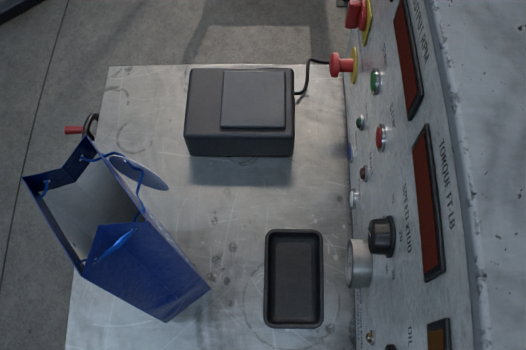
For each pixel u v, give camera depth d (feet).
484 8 1.174
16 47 6.806
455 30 1.144
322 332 2.311
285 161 2.673
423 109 1.288
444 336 1.035
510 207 0.958
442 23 1.153
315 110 2.795
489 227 0.943
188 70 2.931
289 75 2.602
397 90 1.572
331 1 6.925
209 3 6.967
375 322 1.844
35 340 5.134
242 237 2.512
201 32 6.749
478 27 1.148
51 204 1.595
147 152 2.719
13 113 6.335
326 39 6.640
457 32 1.141
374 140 1.955
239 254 2.477
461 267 0.995
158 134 2.762
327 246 2.480
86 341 2.316
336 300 2.370
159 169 2.676
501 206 0.960
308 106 2.806
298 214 2.552
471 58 1.109
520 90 1.071
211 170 2.664
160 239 1.486
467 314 0.944
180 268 1.842
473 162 1.001
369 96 2.056
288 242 2.481
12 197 5.837
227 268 2.450
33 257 5.523
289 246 2.473
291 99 2.546
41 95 6.438
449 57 1.112
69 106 6.337
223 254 2.479
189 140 2.506
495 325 0.865
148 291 1.828
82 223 1.857
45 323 5.211
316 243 2.456
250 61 6.519
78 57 6.663
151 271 1.760
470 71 1.094
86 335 2.328
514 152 1.008
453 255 1.047
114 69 2.956
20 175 5.955
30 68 6.630
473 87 1.076
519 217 0.949
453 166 1.061
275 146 2.548
